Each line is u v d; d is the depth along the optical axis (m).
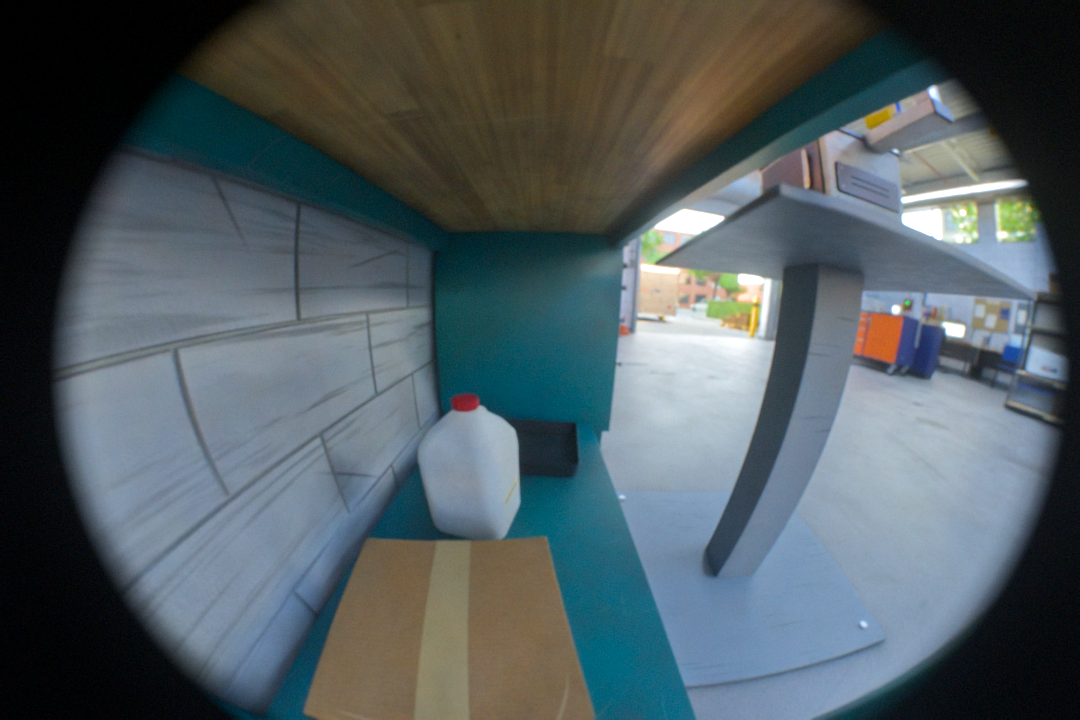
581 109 0.229
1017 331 1.749
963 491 0.504
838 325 0.334
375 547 0.308
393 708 0.113
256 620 0.166
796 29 0.072
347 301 0.461
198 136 0.091
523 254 0.868
